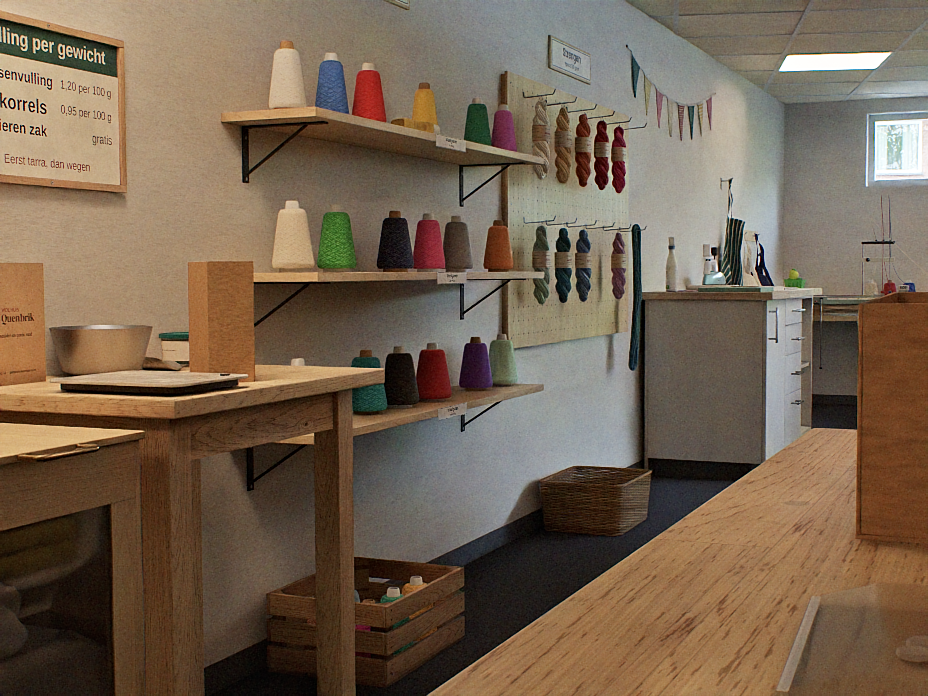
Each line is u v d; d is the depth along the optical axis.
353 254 3.298
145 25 2.830
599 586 0.401
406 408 3.641
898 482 0.464
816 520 0.505
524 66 4.894
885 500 0.466
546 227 5.057
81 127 2.637
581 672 0.315
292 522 3.429
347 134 3.385
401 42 3.956
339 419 2.641
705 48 7.355
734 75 8.204
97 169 2.684
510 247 4.339
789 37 7.021
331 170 3.582
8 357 2.334
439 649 3.405
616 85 5.948
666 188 6.771
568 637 0.345
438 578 3.411
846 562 0.432
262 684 3.169
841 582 0.404
